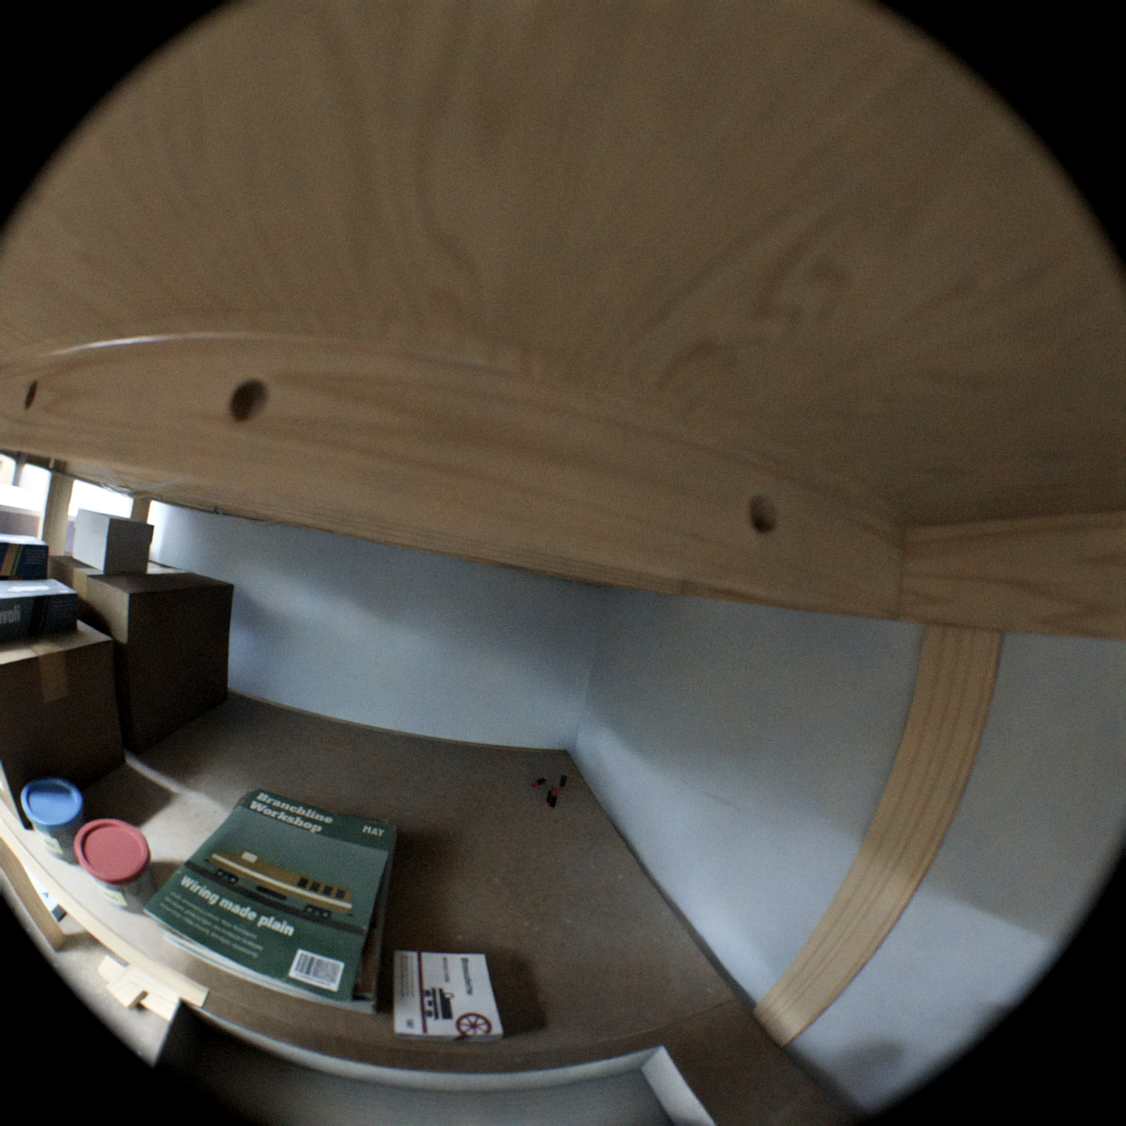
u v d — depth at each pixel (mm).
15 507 185
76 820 106
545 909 347
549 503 155
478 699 831
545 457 155
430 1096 72
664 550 167
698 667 496
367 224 72
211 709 558
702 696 472
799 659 330
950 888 96
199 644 521
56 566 268
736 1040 133
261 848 266
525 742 852
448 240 81
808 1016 114
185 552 666
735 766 375
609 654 804
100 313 70
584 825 556
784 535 184
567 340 125
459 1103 71
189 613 486
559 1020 181
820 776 262
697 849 383
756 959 219
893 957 100
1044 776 68
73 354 85
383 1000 166
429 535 462
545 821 554
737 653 426
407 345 139
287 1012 107
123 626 319
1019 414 62
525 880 399
